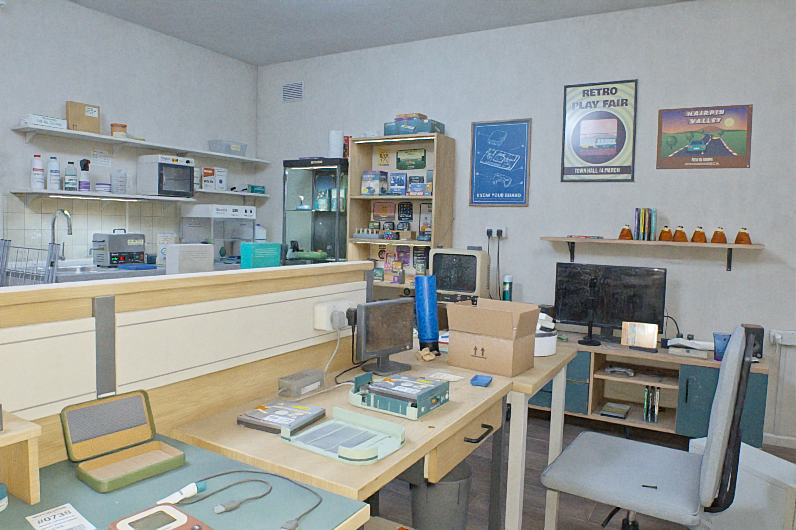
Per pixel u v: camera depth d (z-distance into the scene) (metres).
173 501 0.797
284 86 4.745
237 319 1.288
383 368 1.622
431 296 1.884
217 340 1.238
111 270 3.255
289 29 3.932
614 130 3.438
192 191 4.053
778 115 2.999
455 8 3.467
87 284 0.973
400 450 1.060
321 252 4.280
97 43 3.620
